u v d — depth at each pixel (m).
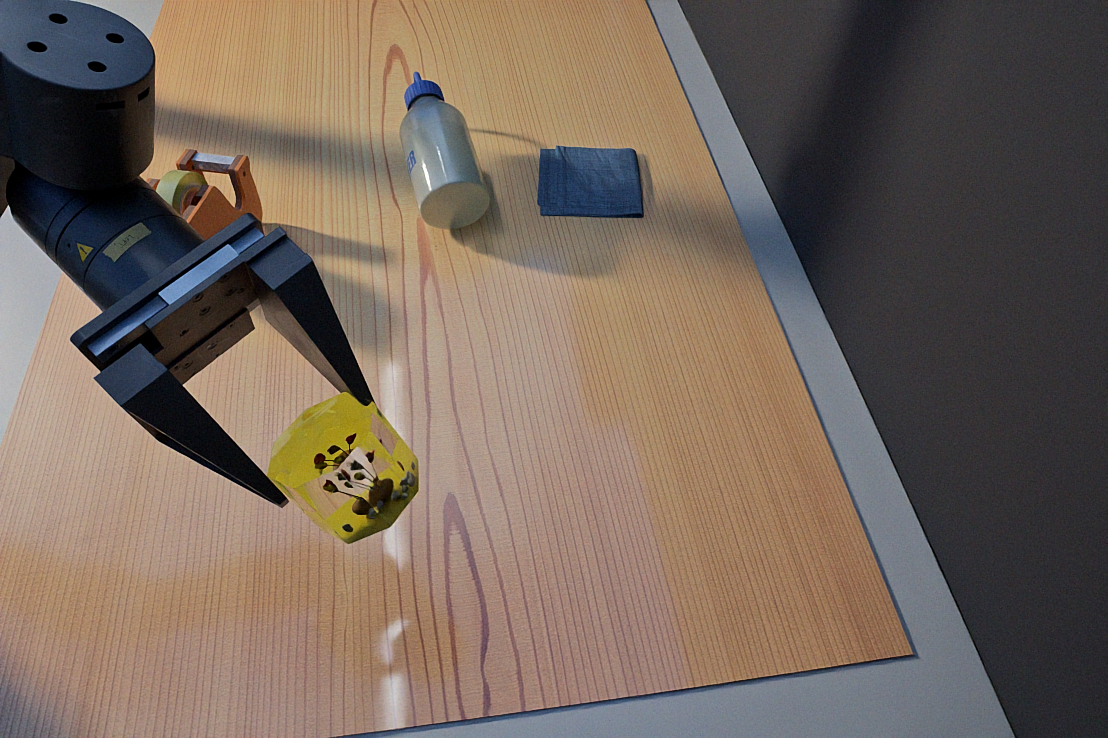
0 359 0.644
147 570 0.533
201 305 0.343
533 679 0.497
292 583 0.531
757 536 0.564
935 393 0.543
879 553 0.560
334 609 0.520
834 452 0.613
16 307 0.680
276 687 0.488
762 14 0.780
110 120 0.305
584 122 0.872
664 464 0.599
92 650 0.497
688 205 0.789
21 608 0.512
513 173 0.812
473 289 0.707
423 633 0.513
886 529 0.573
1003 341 0.466
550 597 0.531
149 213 0.351
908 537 0.569
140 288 0.327
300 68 0.924
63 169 0.315
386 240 0.744
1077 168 0.395
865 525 0.574
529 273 0.722
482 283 0.712
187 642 0.503
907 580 0.548
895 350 0.591
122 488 0.571
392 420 0.616
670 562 0.549
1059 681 0.441
